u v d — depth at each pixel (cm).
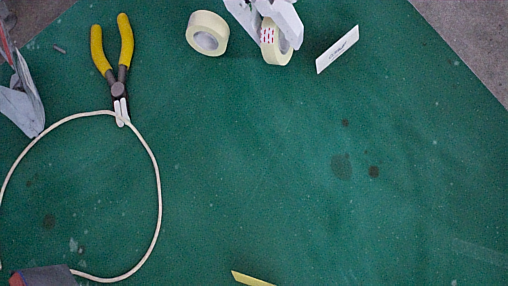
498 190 73.0
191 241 77.7
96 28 91.1
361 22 85.1
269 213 77.2
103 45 91.7
